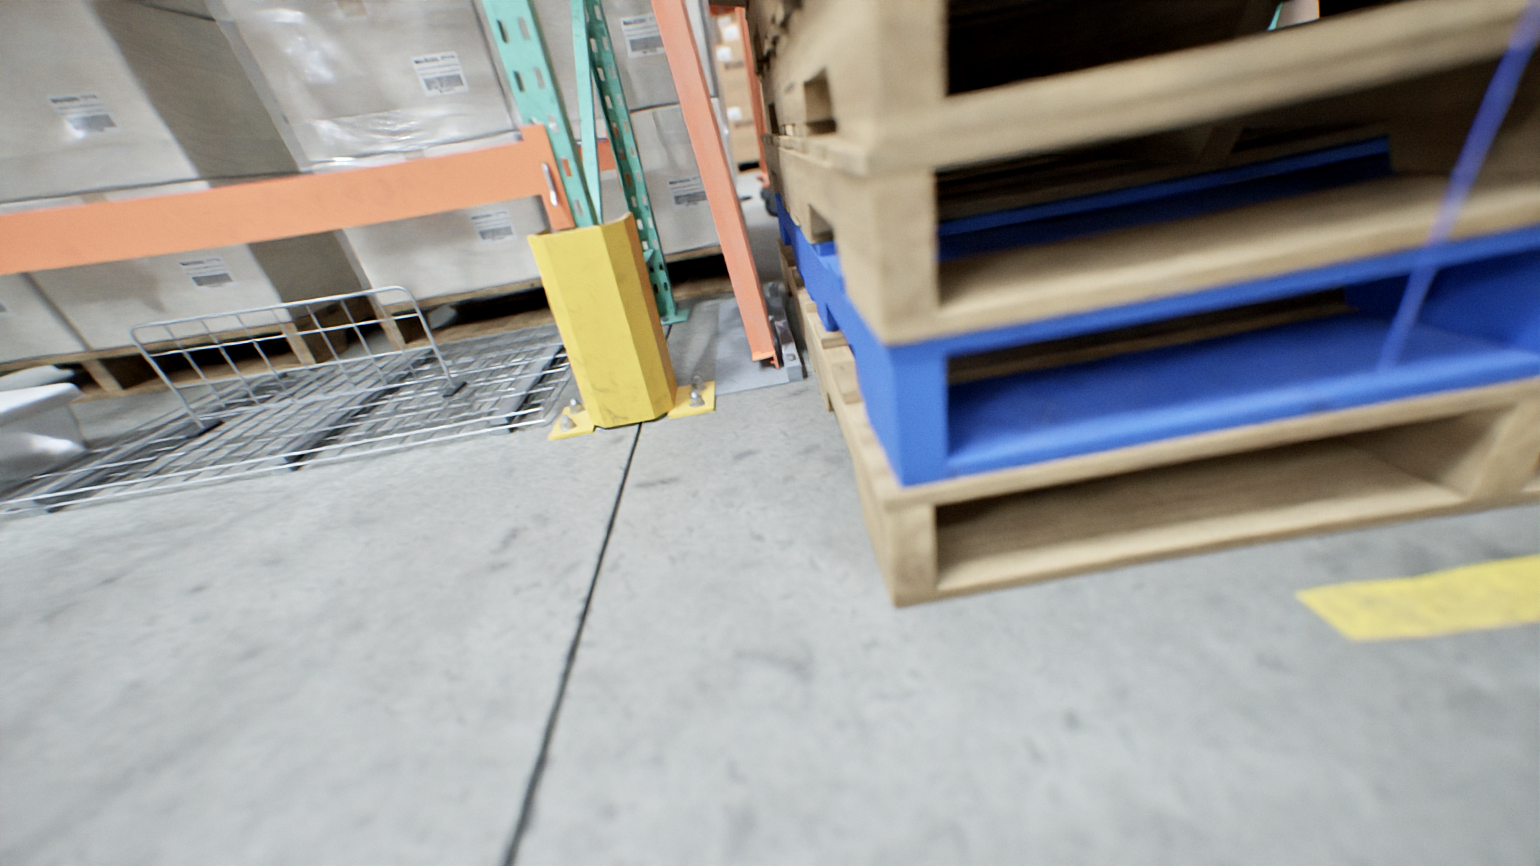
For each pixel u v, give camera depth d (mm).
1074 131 346
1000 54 1205
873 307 406
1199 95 343
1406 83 507
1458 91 476
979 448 465
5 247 777
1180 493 565
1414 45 343
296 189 767
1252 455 600
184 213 771
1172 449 458
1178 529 523
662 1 809
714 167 894
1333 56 341
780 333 1132
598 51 1226
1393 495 522
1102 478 605
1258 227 448
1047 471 458
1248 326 639
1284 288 408
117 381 1590
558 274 820
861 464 565
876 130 342
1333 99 563
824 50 465
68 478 1010
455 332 1636
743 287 1001
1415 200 439
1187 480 581
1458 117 478
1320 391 460
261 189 764
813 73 541
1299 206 480
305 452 973
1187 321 657
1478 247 407
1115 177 749
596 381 897
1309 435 462
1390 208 433
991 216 743
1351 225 414
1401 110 513
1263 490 551
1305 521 509
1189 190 749
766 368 1055
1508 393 458
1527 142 444
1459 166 481
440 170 769
